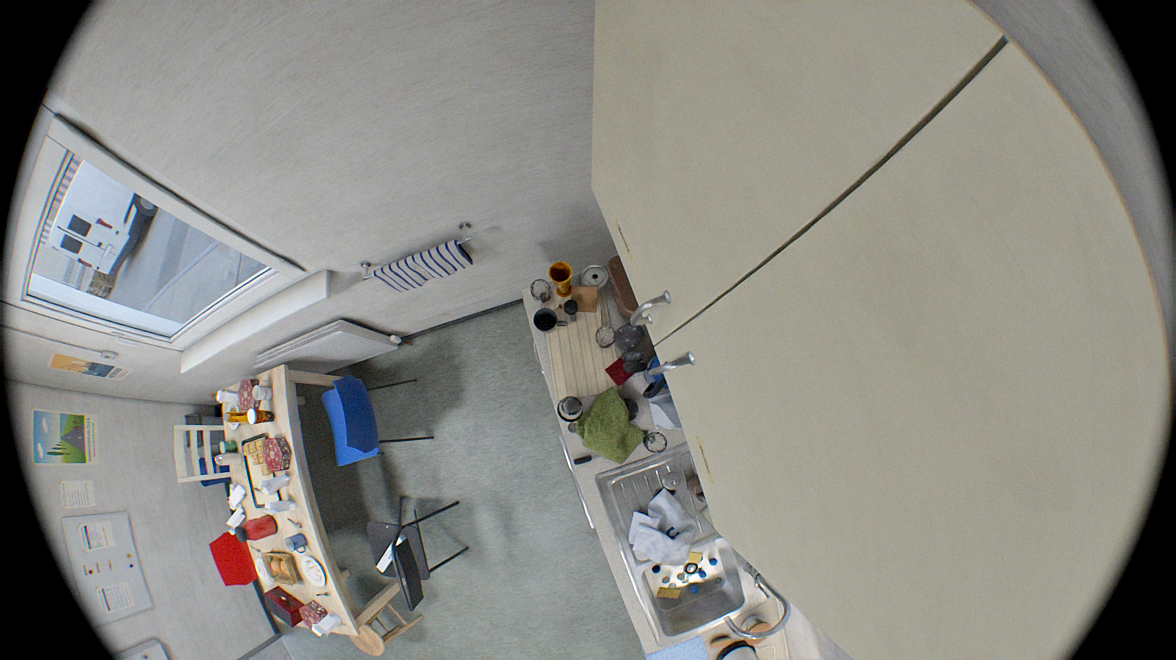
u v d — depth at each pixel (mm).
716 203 230
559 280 1079
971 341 65
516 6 420
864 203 104
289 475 1016
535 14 450
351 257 965
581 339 1087
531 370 1951
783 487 230
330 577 879
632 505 937
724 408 330
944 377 79
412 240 1041
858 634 113
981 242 55
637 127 319
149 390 844
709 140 205
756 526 298
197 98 219
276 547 879
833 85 91
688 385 437
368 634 994
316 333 1286
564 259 1670
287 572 807
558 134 819
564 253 1601
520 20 454
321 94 409
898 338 103
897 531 101
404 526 1243
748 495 309
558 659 1354
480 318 2039
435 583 1503
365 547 1535
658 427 958
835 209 122
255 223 585
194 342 831
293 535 878
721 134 188
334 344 1394
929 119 61
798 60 101
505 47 506
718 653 731
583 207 1244
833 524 161
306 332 1315
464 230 1073
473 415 1860
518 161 875
